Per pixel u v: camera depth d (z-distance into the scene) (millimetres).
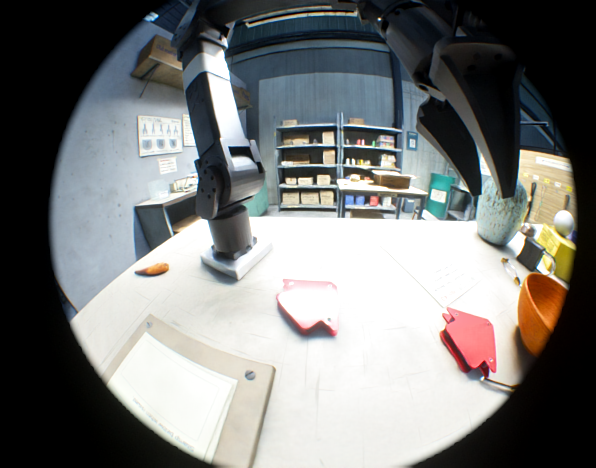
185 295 141
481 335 66
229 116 148
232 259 191
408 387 60
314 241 272
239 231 190
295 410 55
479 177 78
